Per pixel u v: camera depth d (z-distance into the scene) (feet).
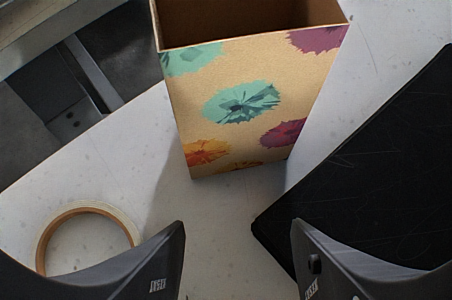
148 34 4.186
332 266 0.279
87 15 1.239
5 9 1.156
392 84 1.020
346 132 0.960
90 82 3.940
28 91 1.829
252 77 0.520
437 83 0.880
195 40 0.668
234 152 0.796
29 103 1.905
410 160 0.797
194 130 0.646
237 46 0.443
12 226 0.861
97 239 0.854
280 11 0.636
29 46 1.162
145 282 0.288
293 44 0.462
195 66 0.464
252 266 0.832
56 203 0.887
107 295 0.213
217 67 0.478
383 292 0.187
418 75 0.897
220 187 0.904
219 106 0.583
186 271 0.828
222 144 0.738
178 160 0.930
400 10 1.140
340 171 0.788
